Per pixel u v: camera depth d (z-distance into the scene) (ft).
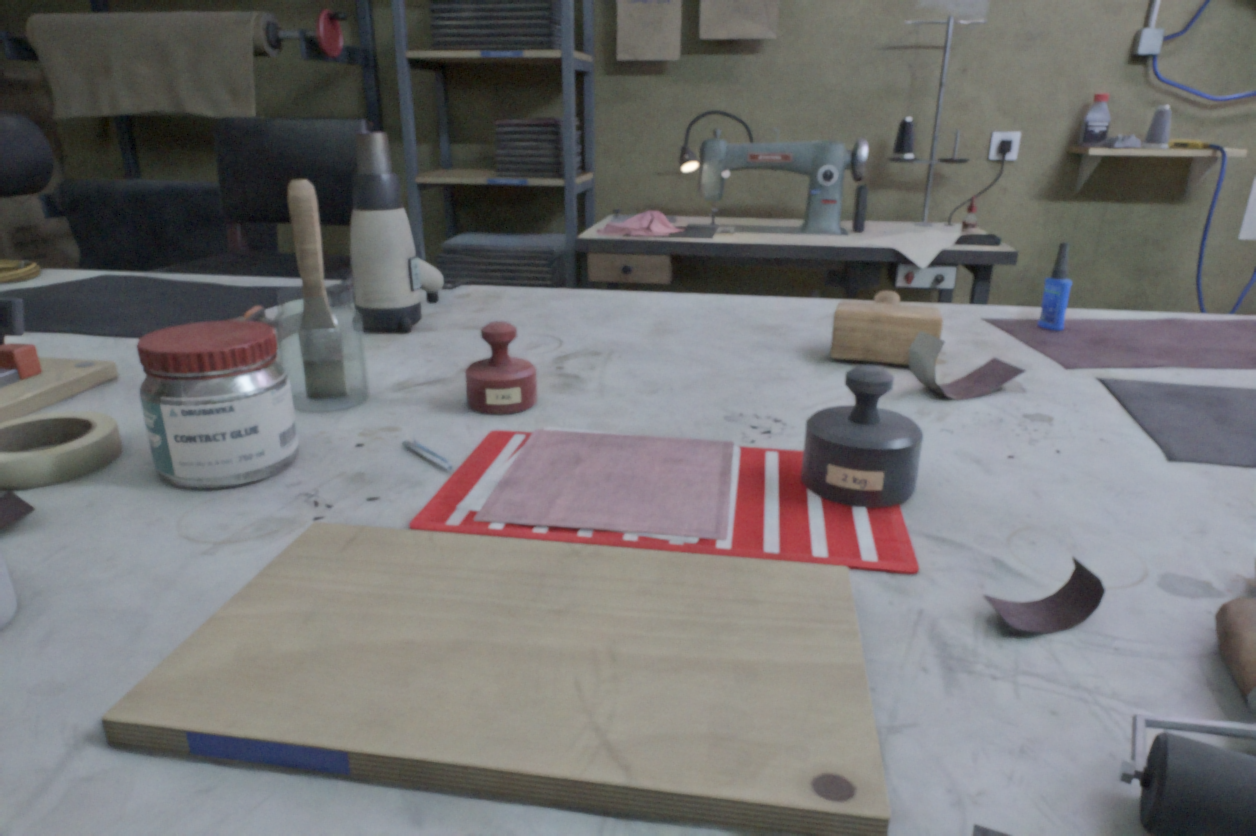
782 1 8.476
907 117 8.341
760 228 8.405
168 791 1.143
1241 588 1.644
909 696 1.336
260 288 4.225
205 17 7.926
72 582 1.640
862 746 1.162
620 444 2.278
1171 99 8.242
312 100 9.595
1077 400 2.700
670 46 8.587
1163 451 2.293
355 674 1.303
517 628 1.420
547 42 8.012
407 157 8.503
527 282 8.859
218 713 1.218
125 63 8.141
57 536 1.813
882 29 8.423
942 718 1.289
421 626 1.424
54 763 1.190
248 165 6.739
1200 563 1.734
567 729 1.191
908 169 8.851
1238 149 7.894
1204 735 1.257
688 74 8.861
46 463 2.038
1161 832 1.043
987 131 8.602
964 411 2.595
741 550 1.752
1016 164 8.669
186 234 8.697
